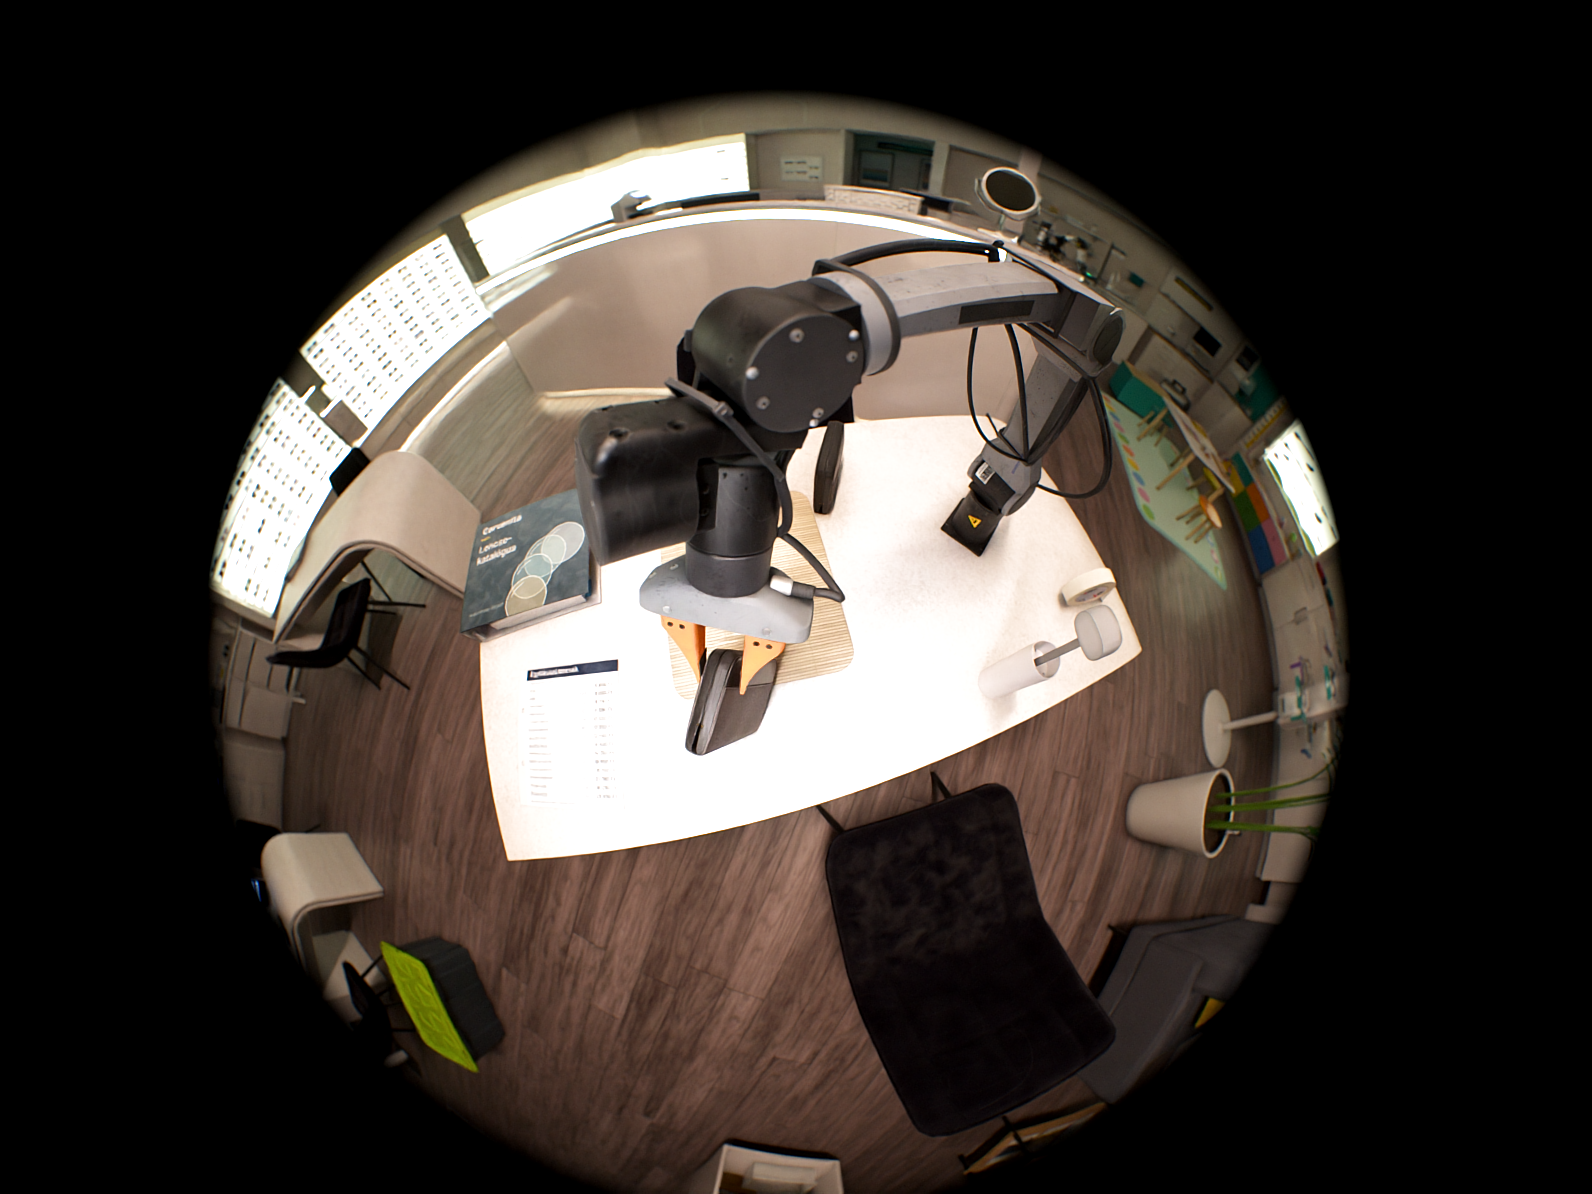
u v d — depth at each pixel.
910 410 1.313
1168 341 1.377
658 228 0.663
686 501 0.148
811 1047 0.817
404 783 1.128
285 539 0.992
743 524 0.180
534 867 1.046
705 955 0.959
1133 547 1.355
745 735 0.389
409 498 0.949
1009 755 1.115
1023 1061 0.237
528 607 0.453
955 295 0.098
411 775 1.141
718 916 1.005
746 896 1.026
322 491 1.263
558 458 1.615
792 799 0.419
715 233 0.690
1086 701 1.148
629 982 0.915
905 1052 0.355
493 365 2.303
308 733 1.203
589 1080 0.703
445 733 1.201
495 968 0.882
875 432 0.582
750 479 0.161
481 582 0.464
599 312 1.103
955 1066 0.290
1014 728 1.141
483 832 1.079
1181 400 1.667
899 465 0.557
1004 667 0.379
